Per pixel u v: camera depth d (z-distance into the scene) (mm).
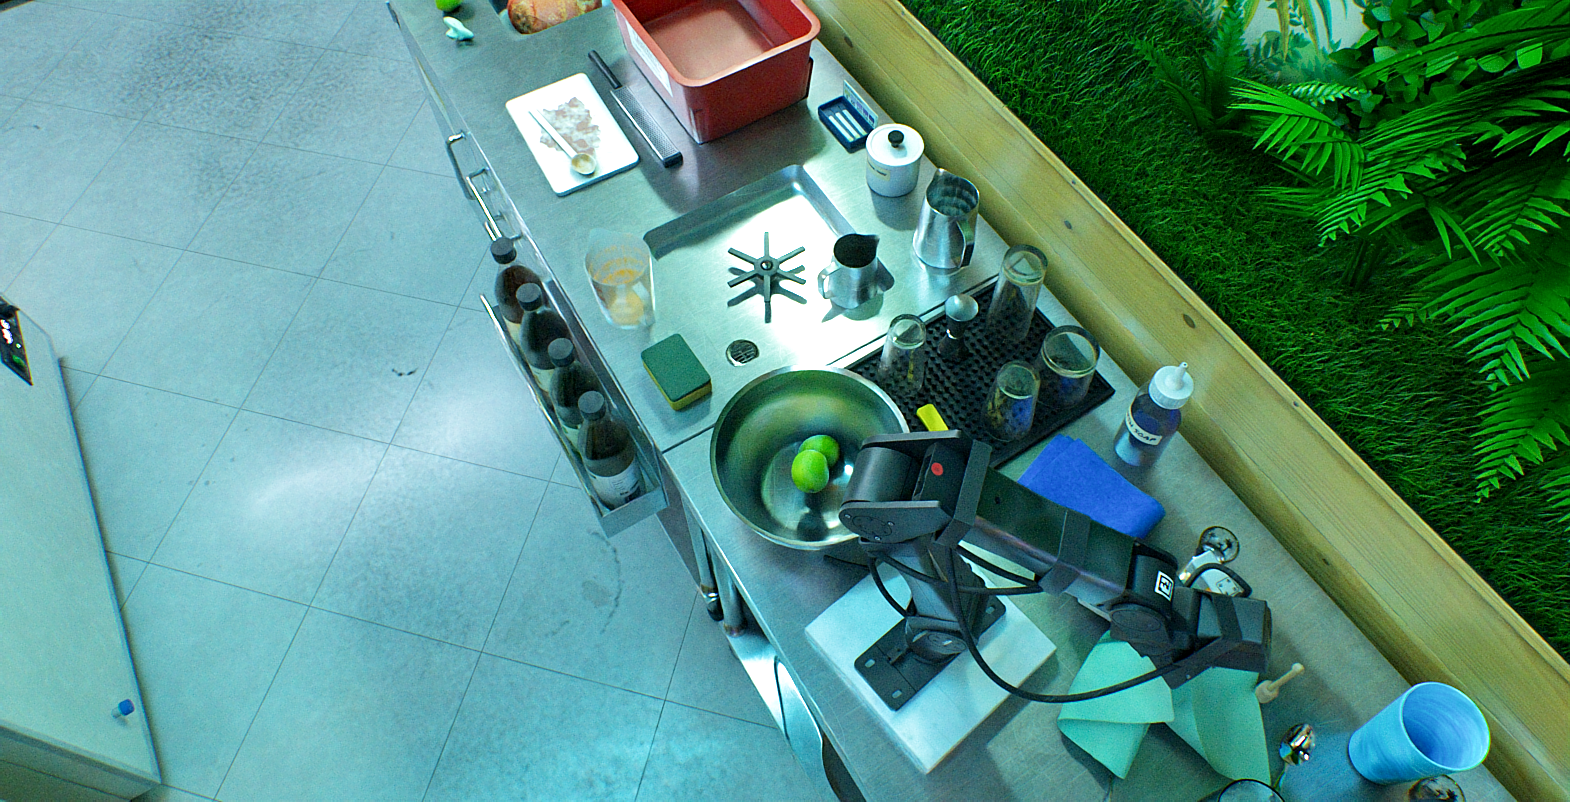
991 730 1192
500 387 2453
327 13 3208
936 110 1627
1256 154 1372
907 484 925
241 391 2460
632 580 2187
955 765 1172
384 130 2924
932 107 1634
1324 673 1218
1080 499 1326
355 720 2037
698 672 2079
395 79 3038
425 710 2046
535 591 2177
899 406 1418
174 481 2332
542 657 2101
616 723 2027
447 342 2526
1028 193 1503
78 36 3175
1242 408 1291
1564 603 1033
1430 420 1135
